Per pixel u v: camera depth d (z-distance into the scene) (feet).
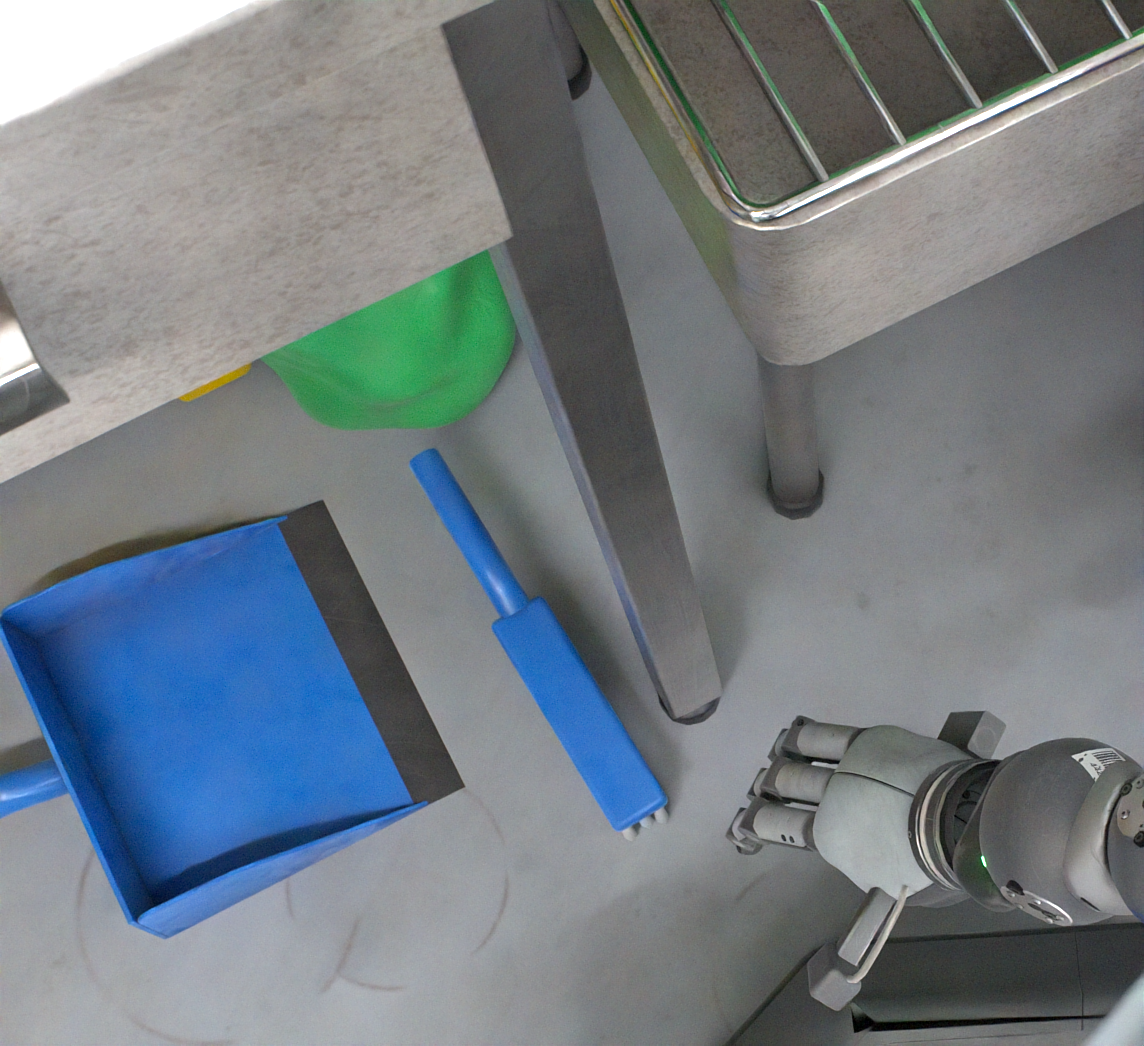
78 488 4.619
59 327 1.907
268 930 4.394
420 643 4.548
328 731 4.485
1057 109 3.284
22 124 1.592
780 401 4.007
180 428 4.656
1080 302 4.767
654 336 4.728
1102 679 4.557
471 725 4.507
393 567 4.588
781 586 4.594
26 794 4.220
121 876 4.247
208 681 4.507
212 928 4.393
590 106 4.863
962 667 4.557
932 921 4.425
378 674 4.518
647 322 4.736
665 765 4.494
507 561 4.596
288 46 1.670
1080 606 4.595
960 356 4.730
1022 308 4.761
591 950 4.397
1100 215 3.853
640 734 4.509
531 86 2.046
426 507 4.622
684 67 3.933
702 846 4.454
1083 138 3.454
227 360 2.109
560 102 2.097
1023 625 4.583
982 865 2.835
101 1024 4.341
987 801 2.754
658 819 4.431
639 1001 4.374
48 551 4.583
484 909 4.413
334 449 4.651
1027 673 4.557
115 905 4.400
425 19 1.728
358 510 4.618
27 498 4.611
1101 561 4.621
